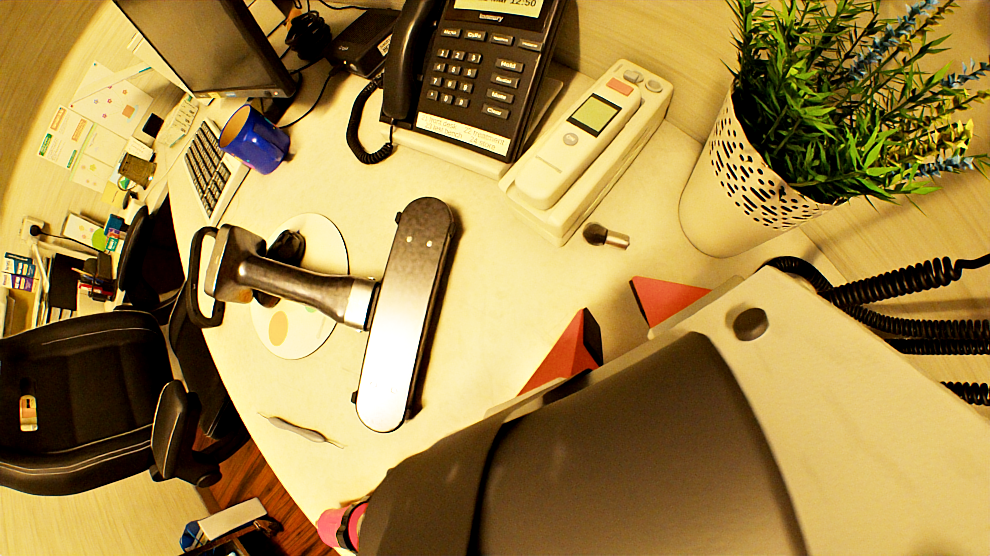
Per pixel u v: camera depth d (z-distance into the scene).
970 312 0.087
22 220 0.341
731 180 0.168
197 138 0.518
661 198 0.300
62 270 0.498
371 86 0.406
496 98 0.285
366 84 0.426
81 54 0.310
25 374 0.213
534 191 0.236
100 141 0.522
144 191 0.639
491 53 0.270
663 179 0.303
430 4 0.260
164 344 0.642
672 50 0.225
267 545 1.032
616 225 0.304
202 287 0.427
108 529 0.486
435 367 0.312
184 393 0.351
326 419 0.325
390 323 0.289
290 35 0.454
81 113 0.409
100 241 0.649
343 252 0.359
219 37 0.248
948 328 0.093
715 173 0.185
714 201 0.202
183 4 0.191
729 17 0.151
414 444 0.300
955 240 0.086
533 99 0.285
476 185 0.344
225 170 0.432
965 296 0.089
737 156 0.150
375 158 0.378
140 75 0.397
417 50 0.311
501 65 0.268
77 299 0.525
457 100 0.303
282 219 0.402
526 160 0.263
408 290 0.295
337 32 0.500
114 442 0.313
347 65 0.406
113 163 0.575
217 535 0.746
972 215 0.066
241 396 0.361
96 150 0.523
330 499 0.304
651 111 0.251
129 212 0.540
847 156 0.064
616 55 0.284
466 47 0.278
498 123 0.299
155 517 0.742
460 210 0.341
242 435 0.591
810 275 0.233
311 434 0.314
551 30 0.238
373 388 0.279
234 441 0.573
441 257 0.302
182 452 0.377
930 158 0.082
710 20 0.167
